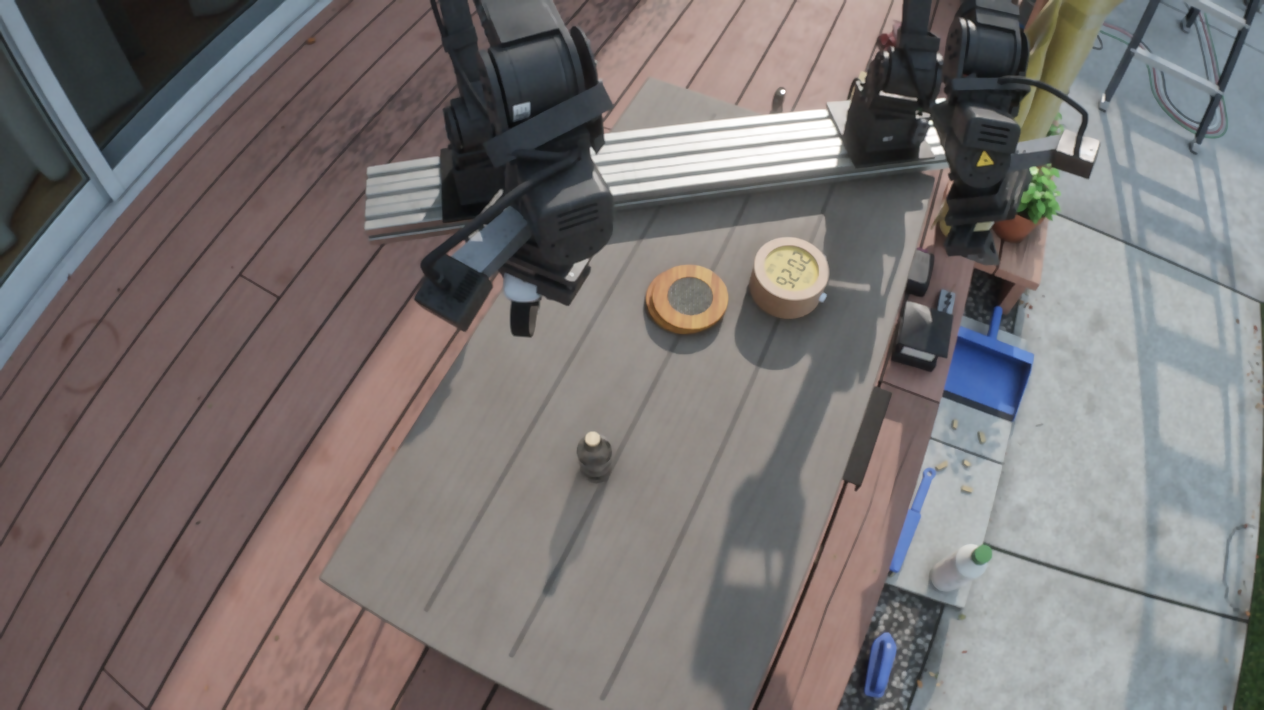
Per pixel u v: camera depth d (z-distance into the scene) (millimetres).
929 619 1645
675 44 2204
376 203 1060
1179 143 2713
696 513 863
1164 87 2923
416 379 1536
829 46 2241
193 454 1379
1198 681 1478
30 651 1037
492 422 918
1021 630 1614
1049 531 1775
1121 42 3094
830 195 1162
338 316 1612
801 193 1162
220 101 1999
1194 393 2026
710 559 830
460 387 943
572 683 733
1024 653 1577
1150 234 2408
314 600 1234
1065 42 1282
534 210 528
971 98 717
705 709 722
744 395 958
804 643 1253
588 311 1021
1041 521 1793
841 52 2228
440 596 781
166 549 1245
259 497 1344
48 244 1568
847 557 1356
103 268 1634
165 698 1057
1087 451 1915
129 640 1112
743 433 927
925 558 1720
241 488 1350
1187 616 1598
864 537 1381
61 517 1237
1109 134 2703
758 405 951
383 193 1075
